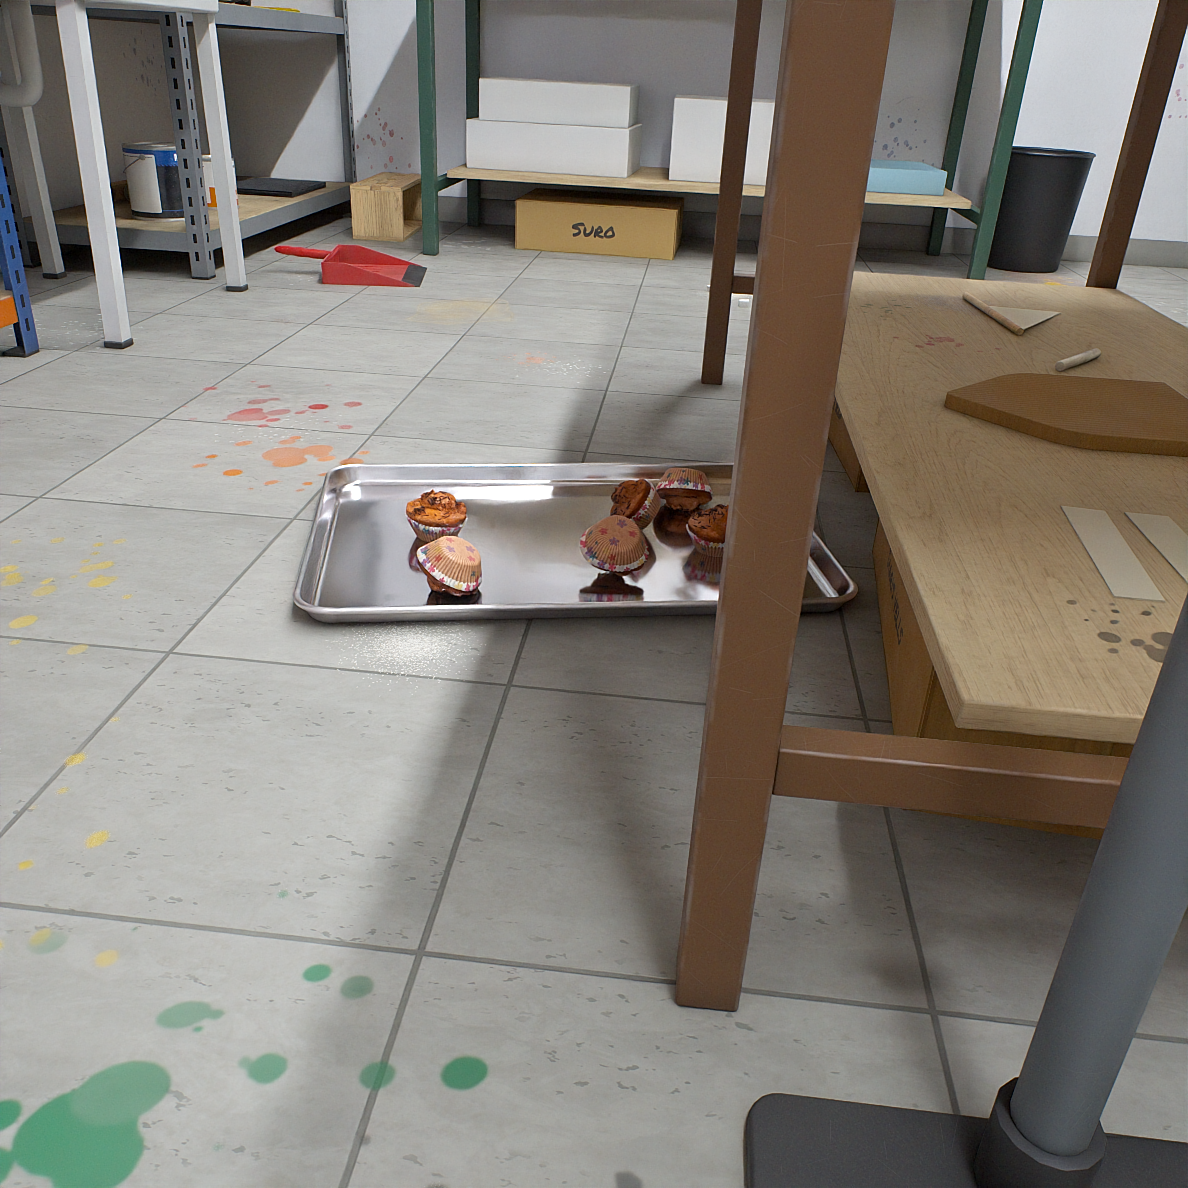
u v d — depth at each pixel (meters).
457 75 3.084
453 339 1.933
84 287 2.183
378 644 0.932
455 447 1.406
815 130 0.379
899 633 0.871
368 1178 0.492
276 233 2.914
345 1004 0.580
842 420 1.421
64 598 0.981
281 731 0.808
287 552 1.092
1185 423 0.925
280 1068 0.541
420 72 2.518
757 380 0.422
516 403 1.596
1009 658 0.563
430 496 1.123
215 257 2.551
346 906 0.647
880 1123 0.514
